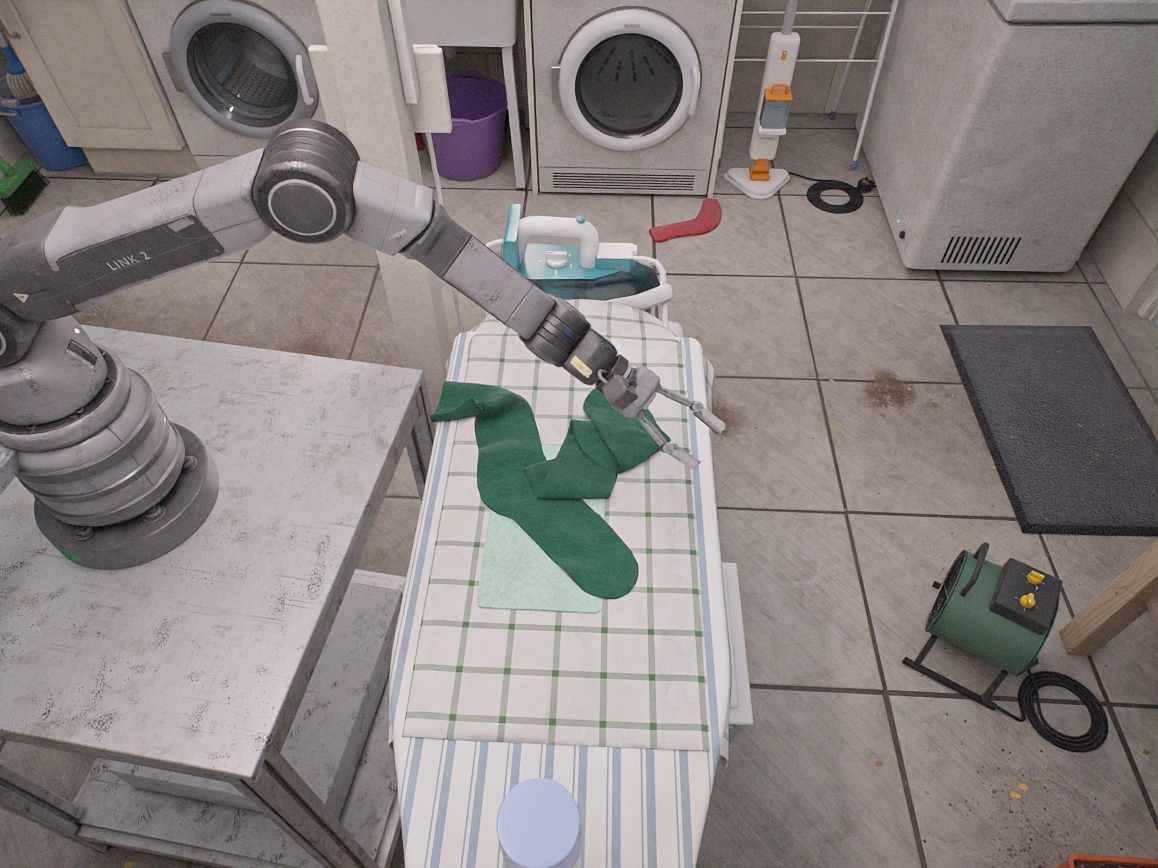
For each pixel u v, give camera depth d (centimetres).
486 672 82.1
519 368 110.2
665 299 120.6
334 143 67.9
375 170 70.6
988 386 225.0
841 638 177.7
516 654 83.4
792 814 154.7
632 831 72.5
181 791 139.2
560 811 53.6
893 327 242.1
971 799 156.5
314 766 136.3
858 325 242.8
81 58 257.2
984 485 204.3
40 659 90.2
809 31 298.0
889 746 162.9
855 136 311.5
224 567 97.5
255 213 68.0
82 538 94.8
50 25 249.7
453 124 270.9
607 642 84.2
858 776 159.2
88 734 84.8
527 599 87.0
